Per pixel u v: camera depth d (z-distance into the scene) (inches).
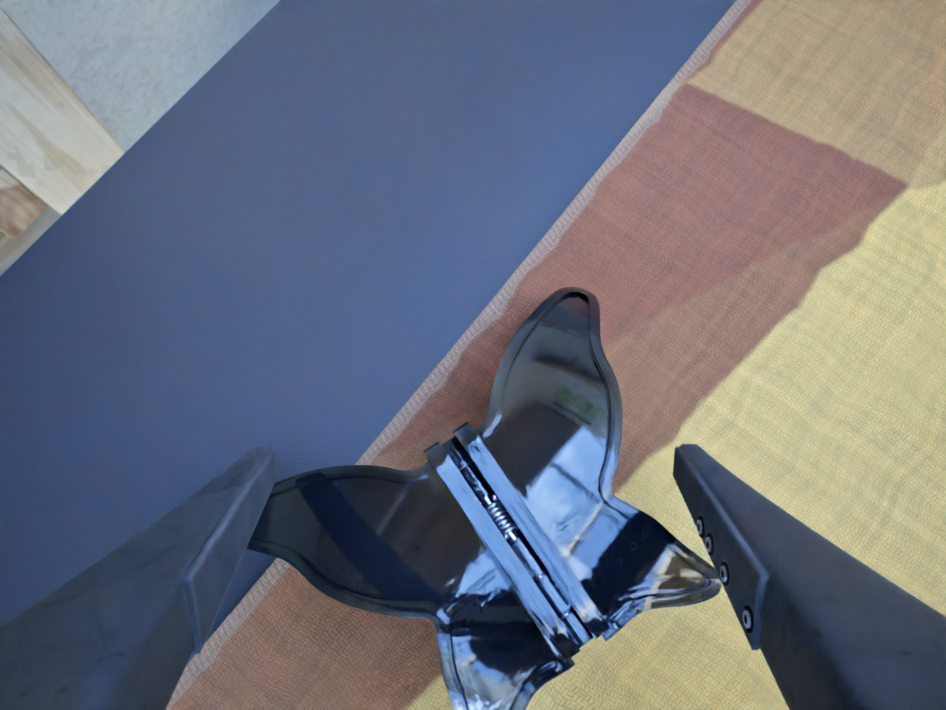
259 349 7.81
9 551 7.32
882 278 7.71
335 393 7.64
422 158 8.36
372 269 8.01
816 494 7.13
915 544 6.97
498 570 5.72
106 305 8.01
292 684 6.83
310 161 8.41
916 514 7.05
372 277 7.98
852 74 8.40
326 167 8.38
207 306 7.96
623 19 8.78
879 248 7.81
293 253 8.10
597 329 6.90
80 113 12.18
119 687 3.68
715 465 5.94
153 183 8.40
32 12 27.81
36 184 12.35
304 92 8.66
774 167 8.11
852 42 8.52
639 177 8.14
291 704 6.79
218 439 7.55
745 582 4.72
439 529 5.85
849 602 4.14
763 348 7.55
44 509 7.42
